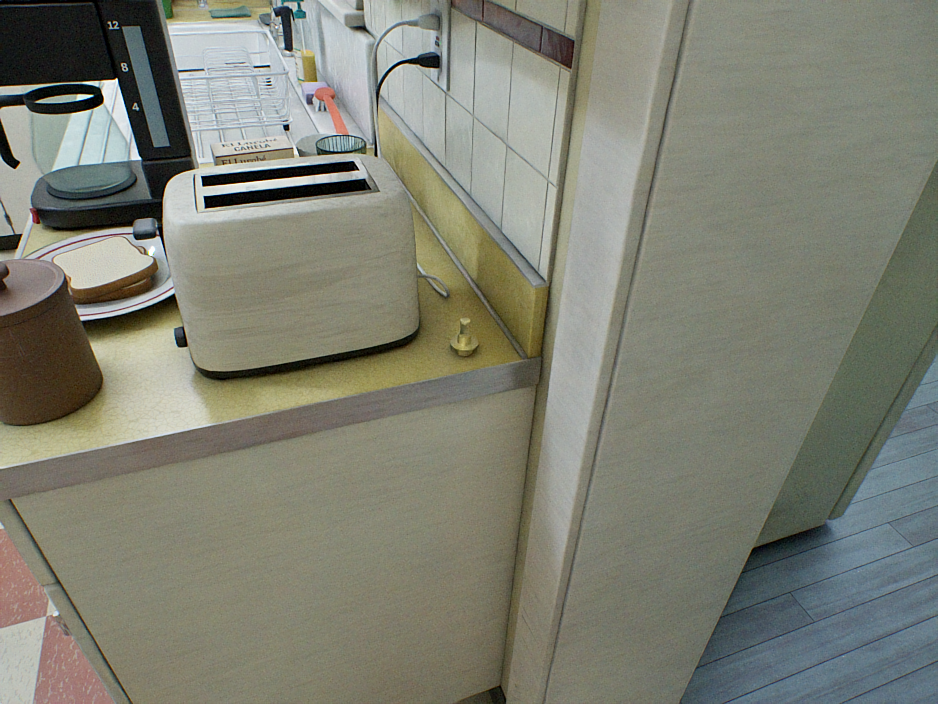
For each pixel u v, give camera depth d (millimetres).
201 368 723
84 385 686
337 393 721
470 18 779
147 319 824
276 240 651
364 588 942
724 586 1008
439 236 1016
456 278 927
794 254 615
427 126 1018
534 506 862
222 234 632
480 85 788
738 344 666
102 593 768
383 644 1047
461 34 814
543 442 790
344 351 753
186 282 656
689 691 1386
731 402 722
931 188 1067
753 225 574
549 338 757
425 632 1070
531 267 746
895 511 1794
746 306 635
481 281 882
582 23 565
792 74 495
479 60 777
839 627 1513
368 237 684
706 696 1378
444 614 1058
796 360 718
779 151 535
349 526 851
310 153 1144
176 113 955
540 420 831
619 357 616
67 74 882
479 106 804
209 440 684
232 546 798
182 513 739
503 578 1056
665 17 441
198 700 961
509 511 954
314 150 1228
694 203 536
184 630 858
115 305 816
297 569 865
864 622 1525
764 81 490
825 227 608
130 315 830
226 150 1098
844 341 729
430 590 1003
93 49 876
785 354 705
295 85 1682
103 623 798
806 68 496
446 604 1043
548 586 870
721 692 1386
